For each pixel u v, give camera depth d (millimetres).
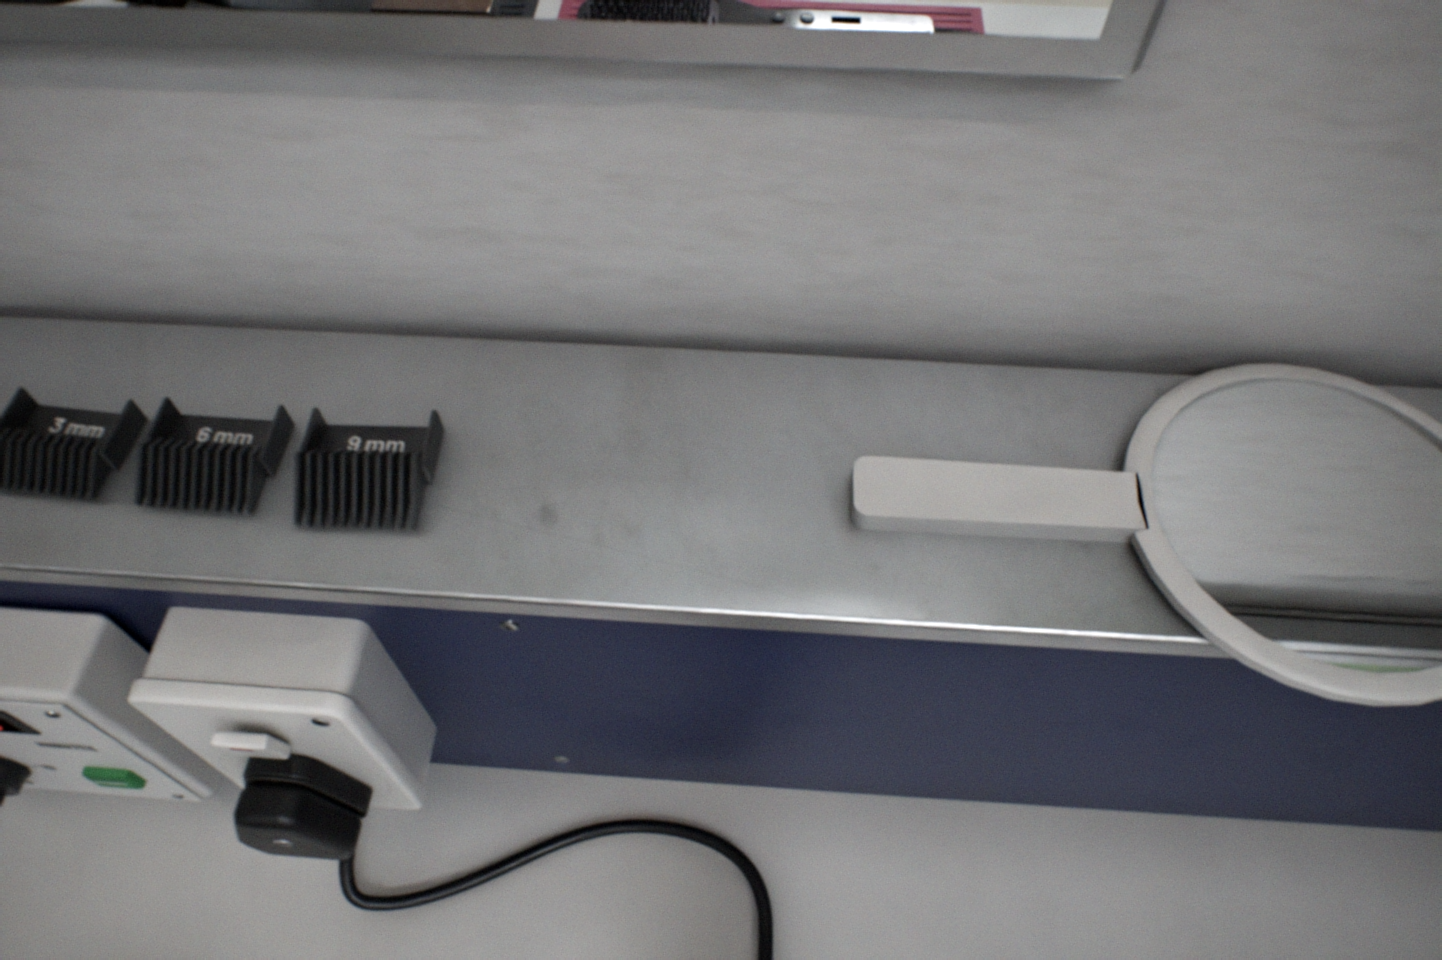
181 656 349
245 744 344
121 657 374
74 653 355
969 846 471
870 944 448
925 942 448
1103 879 462
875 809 481
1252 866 464
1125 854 468
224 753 385
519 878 466
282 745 357
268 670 346
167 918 458
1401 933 447
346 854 396
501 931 454
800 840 474
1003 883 462
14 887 467
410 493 330
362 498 337
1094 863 466
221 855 474
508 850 473
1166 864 465
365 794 402
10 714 360
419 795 424
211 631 354
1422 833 470
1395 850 466
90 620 362
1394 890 457
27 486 341
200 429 356
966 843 472
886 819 479
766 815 481
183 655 349
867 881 463
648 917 456
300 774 373
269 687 343
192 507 336
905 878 464
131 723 382
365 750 367
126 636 376
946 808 481
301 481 334
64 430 357
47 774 427
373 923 456
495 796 487
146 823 482
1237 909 454
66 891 465
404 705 403
